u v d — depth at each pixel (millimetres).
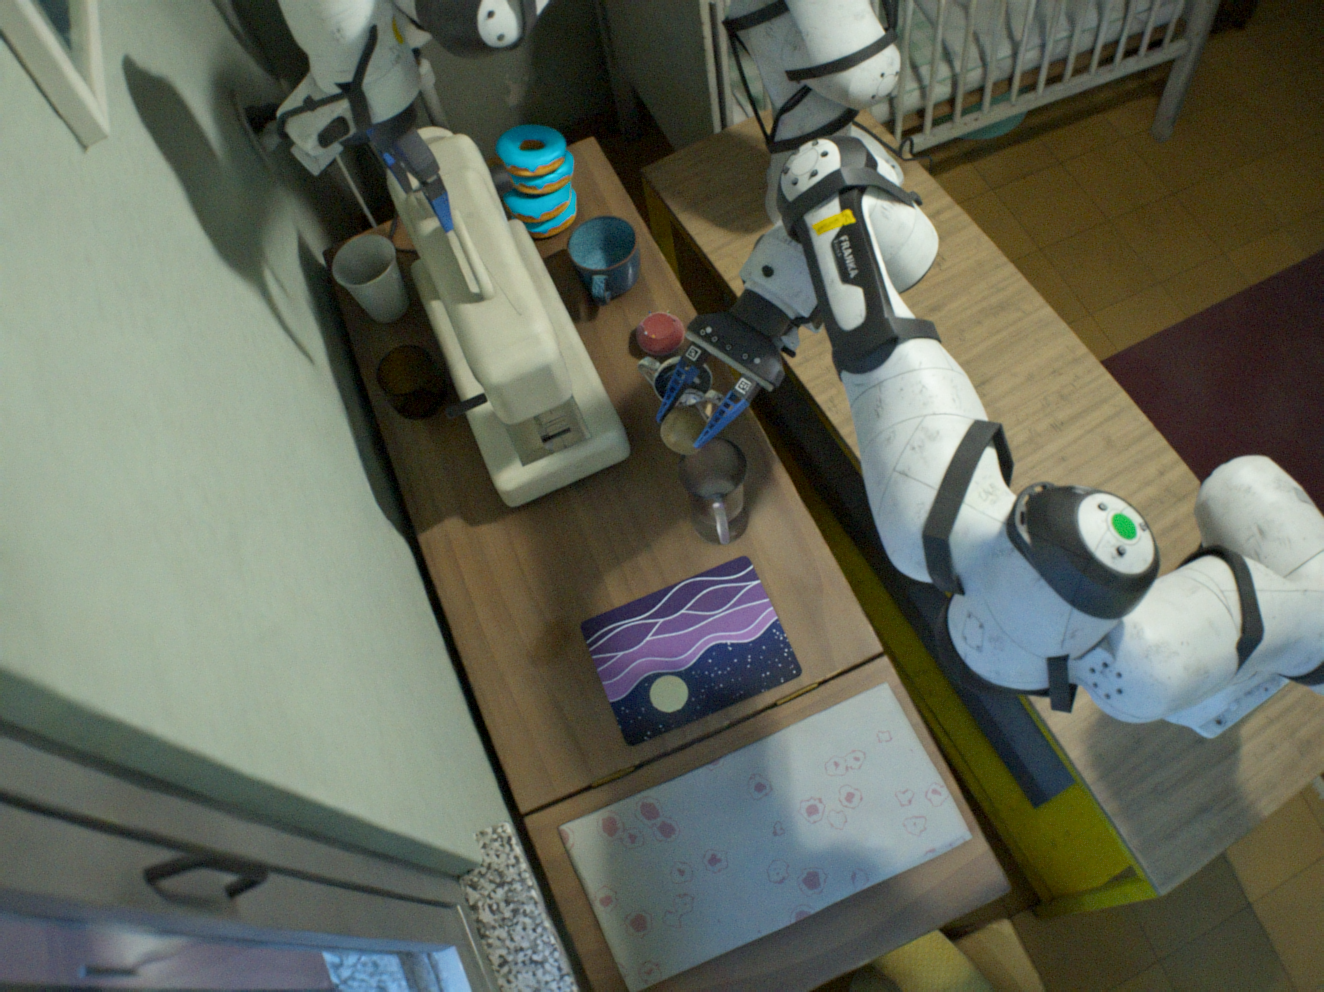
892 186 936
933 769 1111
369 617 953
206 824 511
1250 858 1678
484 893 930
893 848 1079
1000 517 775
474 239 1155
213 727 507
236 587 635
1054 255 2288
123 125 782
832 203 901
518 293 1115
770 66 1325
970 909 1044
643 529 1283
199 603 563
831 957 1040
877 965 1278
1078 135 2437
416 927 776
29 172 547
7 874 338
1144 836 1131
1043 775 1569
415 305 1477
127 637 456
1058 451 1361
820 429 1884
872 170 910
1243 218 2277
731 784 1133
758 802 1120
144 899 424
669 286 1437
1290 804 1707
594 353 1403
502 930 913
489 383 1086
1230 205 2298
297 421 1005
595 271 1367
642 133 2589
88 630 421
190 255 847
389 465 1459
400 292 1435
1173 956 1626
